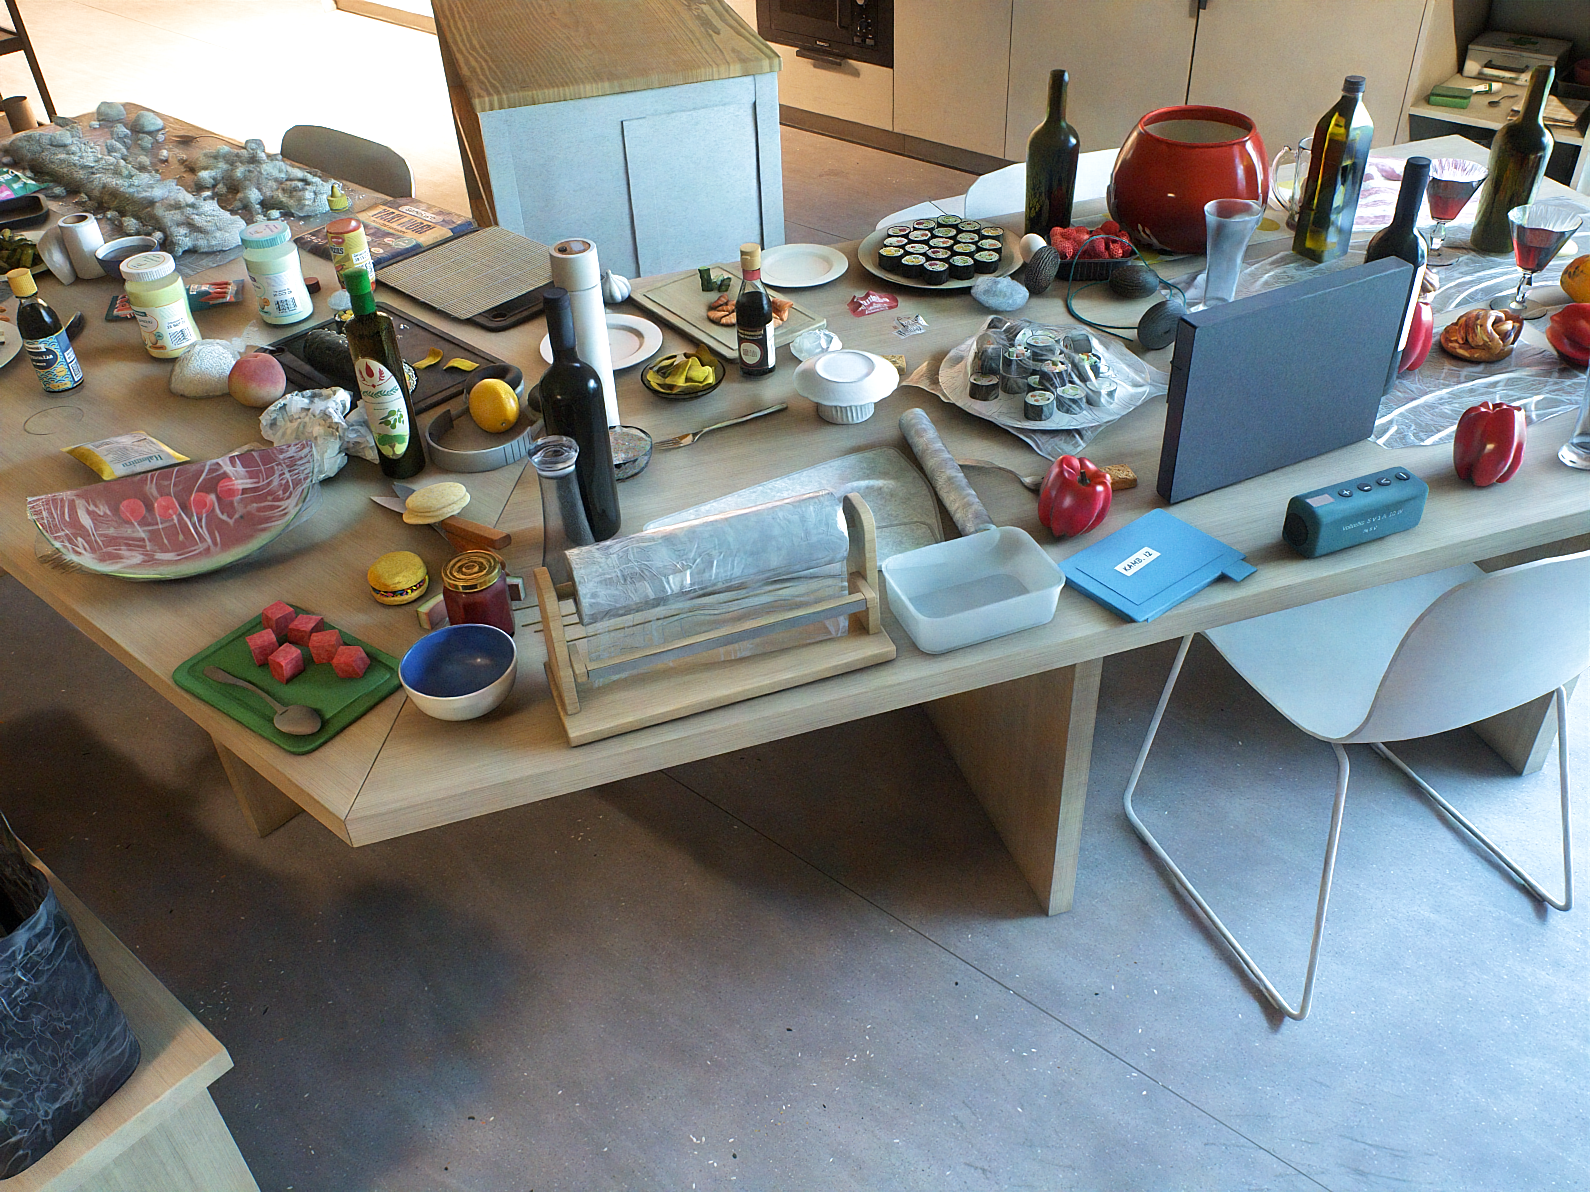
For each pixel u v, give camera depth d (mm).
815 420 1964
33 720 2677
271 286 2218
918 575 1668
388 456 1857
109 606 1687
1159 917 2194
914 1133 1920
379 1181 1897
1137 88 4055
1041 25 4158
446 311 2262
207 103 5592
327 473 1863
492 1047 2057
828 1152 1903
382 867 2344
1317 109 3743
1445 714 1761
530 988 2137
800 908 2238
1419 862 2260
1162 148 2236
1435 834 2306
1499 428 1711
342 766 1450
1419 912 2181
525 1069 2025
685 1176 1884
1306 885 2232
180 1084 1517
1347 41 3607
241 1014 2122
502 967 2171
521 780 1430
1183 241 2282
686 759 1486
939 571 1673
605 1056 2037
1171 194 2241
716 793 2448
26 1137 1426
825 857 2321
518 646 1594
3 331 2212
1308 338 1699
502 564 1659
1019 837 2243
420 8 6092
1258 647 2000
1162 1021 2044
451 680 1533
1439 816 2336
